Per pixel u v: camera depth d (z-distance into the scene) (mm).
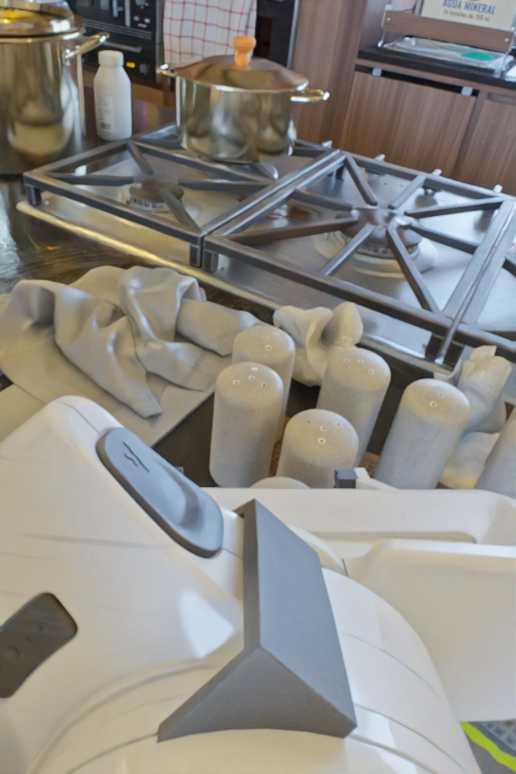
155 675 89
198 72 787
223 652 89
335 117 2201
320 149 916
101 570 94
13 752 97
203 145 820
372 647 99
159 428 455
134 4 2361
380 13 2078
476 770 91
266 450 390
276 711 75
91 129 1042
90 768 77
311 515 198
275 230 661
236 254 619
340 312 493
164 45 2412
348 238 697
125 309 543
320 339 495
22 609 98
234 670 74
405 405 373
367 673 92
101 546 94
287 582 95
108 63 928
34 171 740
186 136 834
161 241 707
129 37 2484
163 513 99
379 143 2167
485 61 2053
